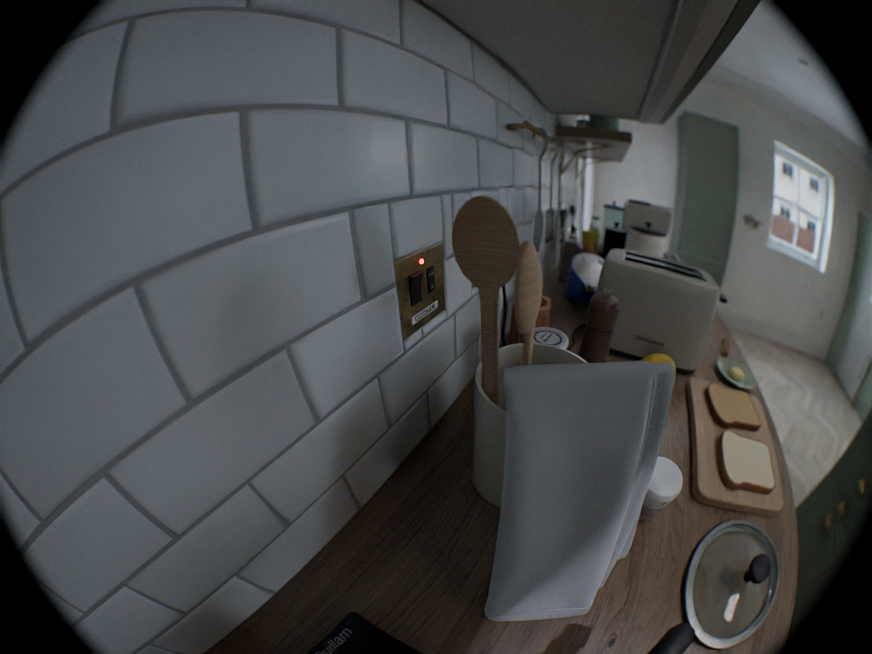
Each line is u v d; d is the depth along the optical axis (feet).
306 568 0.716
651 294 1.413
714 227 5.798
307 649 0.439
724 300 1.243
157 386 0.340
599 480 0.530
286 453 0.628
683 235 6.559
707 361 1.530
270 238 0.490
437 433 1.300
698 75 0.570
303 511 0.704
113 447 0.253
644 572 0.579
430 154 0.838
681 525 0.681
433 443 1.249
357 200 0.652
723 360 1.441
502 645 0.480
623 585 0.566
